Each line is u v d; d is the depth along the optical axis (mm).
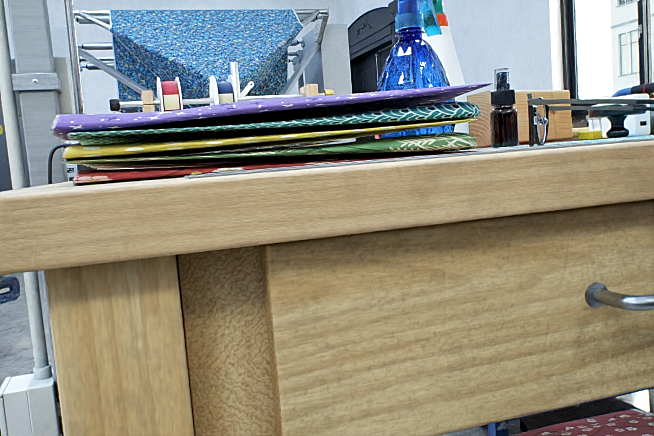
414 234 348
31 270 272
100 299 300
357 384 343
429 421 359
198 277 332
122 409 306
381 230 322
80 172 363
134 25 4880
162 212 286
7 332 3439
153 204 285
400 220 323
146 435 311
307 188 306
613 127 910
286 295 328
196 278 332
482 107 1039
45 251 273
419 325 352
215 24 5070
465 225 357
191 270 331
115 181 364
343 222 313
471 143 428
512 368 373
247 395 345
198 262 332
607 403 1929
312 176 307
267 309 334
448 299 357
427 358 355
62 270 294
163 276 308
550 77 5349
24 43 942
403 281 348
